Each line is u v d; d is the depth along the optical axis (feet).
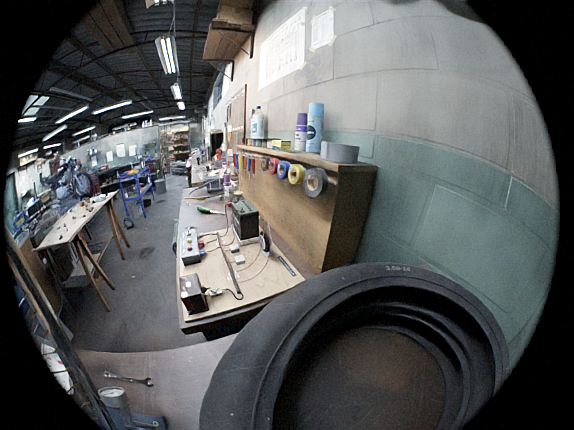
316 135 1.916
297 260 1.972
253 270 1.731
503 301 0.349
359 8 0.845
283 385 0.745
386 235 1.538
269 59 2.795
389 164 1.379
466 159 0.711
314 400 0.633
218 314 1.226
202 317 1.155
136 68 7.228
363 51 1.158
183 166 18.459
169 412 0.378
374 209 1.629
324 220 1.521
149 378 0.548
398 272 0.924
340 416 0.493
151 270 4.838
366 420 0.415
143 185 9.579
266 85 3.143
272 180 2.344
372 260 1.724
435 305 0.861
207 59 4.509
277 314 0.690
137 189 7.598
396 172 1.328
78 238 2.164
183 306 1.206
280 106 2.849
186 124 23.643
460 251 0.838
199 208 3.015
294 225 2.018
